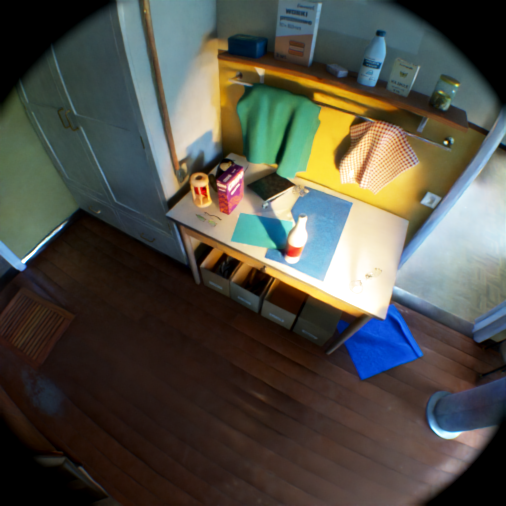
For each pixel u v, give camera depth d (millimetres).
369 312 1112
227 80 1374
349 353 1772
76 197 2198
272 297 1995
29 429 1244
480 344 1819
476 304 2018
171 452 1405
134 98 1002
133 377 1632
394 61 943
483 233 2494
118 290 1981
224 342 1791
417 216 1409
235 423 1513
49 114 1410
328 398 1609
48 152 1816
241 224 1367
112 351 1718
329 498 1293
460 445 1420
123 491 1263
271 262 1239
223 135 1680
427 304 2002
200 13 1034
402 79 894
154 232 1881
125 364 1675
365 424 1522
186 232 1502
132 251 2193
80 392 1553
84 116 1268
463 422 1267
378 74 923
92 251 2177
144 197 1591
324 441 1468
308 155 1452
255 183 1529
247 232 1337
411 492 1284
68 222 2283
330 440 1471
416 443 1450
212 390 1615
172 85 1123
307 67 1039
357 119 1202
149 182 1418
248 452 1426
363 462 1400
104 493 1092
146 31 866
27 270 2041
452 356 1768
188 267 2081
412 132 1114
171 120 1226
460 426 1299
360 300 1142
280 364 1722
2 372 1560
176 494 1282
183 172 1499
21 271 2037
